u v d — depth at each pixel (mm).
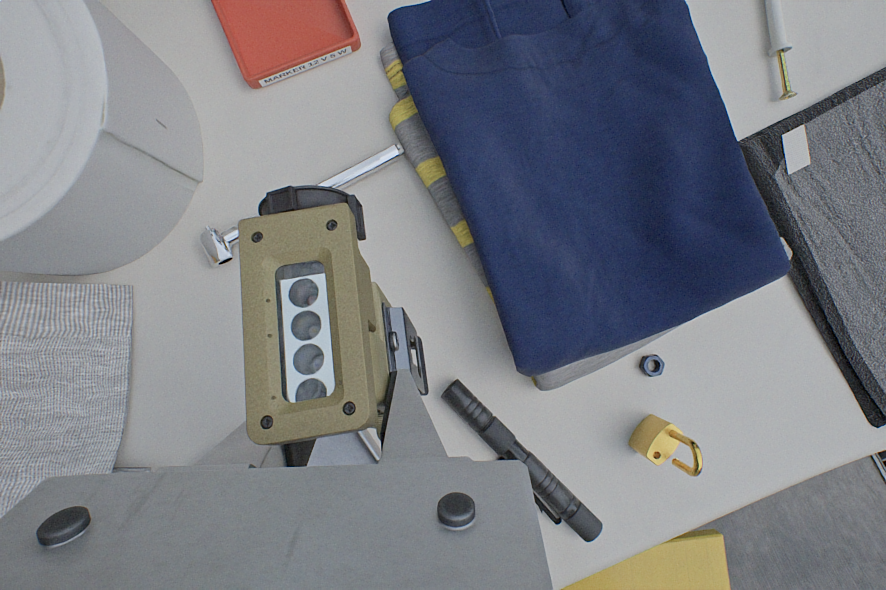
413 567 79
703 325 356
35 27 240
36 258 272
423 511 88
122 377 329
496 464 98
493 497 91
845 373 356
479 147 311
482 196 307
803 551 1107
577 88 337
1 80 239
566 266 319
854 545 1111
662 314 324
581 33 339
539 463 336
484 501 90
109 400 327
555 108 333
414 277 349
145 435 339
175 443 340
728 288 316
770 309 358
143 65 282
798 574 1104
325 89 351
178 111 314
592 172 333
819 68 364
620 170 333
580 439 350
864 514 1114
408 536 84
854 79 365
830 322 351
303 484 95
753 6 364
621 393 352
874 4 366
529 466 333
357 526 86
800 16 365
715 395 355
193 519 89
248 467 119
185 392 341
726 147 321
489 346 350
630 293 329
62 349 315
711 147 324
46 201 239
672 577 419
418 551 81
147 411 340
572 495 337
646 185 327
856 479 1116
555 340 307
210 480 97
